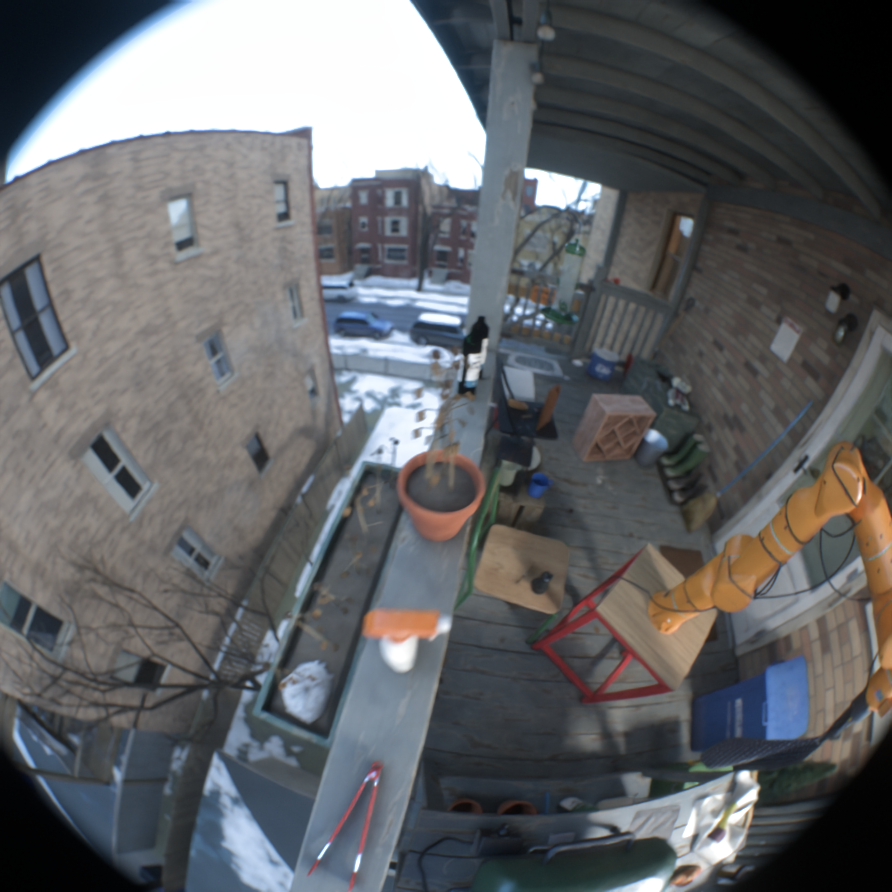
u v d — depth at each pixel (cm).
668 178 184.7
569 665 128.7
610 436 222.2
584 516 195.3
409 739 35.8
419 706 39.9
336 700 45.3
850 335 57.6
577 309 313.1
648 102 75.7
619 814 31.5
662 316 295.7
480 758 96.9
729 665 112.0
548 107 133.9
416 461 59.5
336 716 41.5
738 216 135.7
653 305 272.6
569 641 138.0
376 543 69.8
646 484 218.1
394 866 47.4
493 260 96.0
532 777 88.4
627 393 291.2
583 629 142.2
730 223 149.4
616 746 94.2
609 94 84.8
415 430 46.2
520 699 117.6
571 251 83.0
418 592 54.3
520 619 147.3
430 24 36.0
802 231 71.5
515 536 132.5
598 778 70.9
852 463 20.8
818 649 54.6
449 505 54.0
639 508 201.2
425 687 42.3
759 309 139.9
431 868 25.4
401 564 58.1
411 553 59.9
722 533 168.7
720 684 105.0
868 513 18.1
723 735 66.2
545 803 64.4
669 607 74.4
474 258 96.9
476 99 130.7
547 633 141.6
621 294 276.7
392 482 79.8
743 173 102.1
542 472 153.8
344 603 59.1
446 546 61.5
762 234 114.2
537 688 121.2
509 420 171.3
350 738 34.9
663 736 92.3
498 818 35.9
